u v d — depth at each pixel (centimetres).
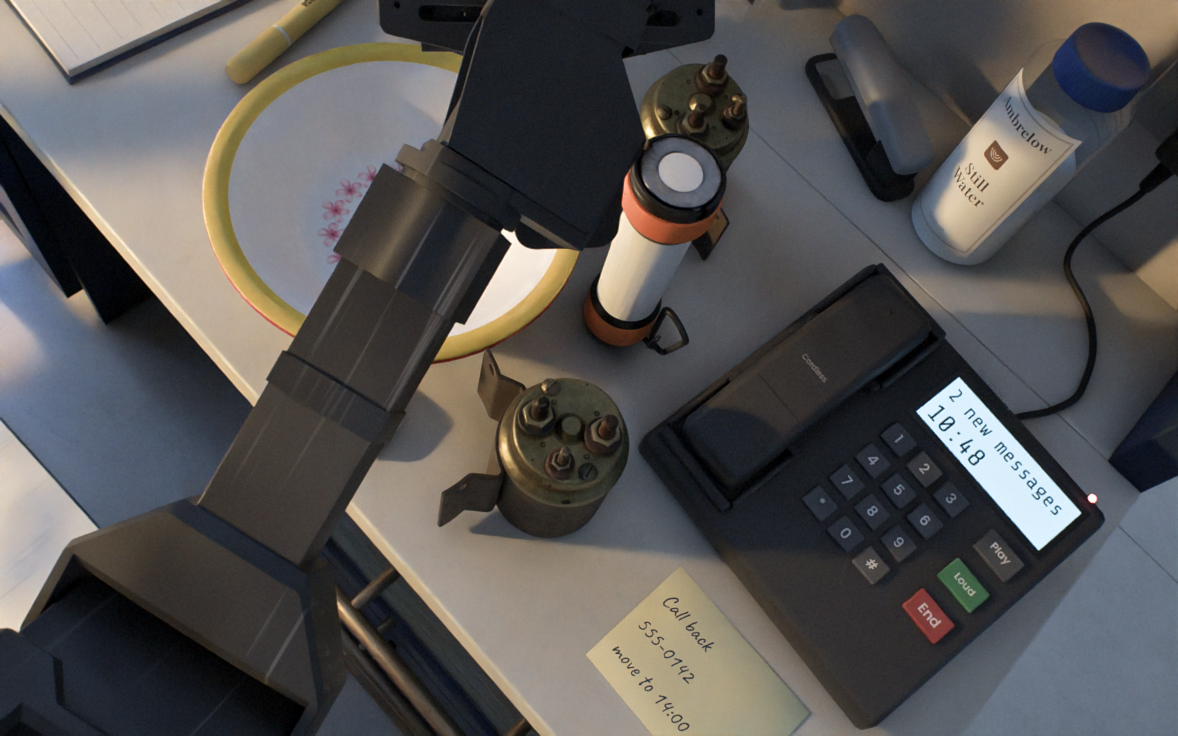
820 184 70.9
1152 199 68.7
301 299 55.8
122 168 60.8
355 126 63.1
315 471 33.2
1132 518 153.9
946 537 56.2
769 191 69.8
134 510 125.9
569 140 32.9
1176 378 68.9
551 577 55.6
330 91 61.6
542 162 32.7
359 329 33.2
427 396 58.6
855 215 70.4
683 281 65.4
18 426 127.2
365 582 84.1
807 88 74.4
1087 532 56.5
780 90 73.8
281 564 33.1
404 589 68.6
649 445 57.6
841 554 55.9
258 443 33.3
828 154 72.2
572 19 32.2
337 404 33.1
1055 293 71.0
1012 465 57.4
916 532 56.3
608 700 53.6
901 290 57.8
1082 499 57.1
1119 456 65.2
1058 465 57.9
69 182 59.9
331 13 68.7
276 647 32.7
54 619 32.8
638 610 55.8
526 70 32.1
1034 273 71.3
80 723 29.9
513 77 32.1
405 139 64.4
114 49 63.2
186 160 61.9
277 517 33.3
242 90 64.7
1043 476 57.3
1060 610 145.2
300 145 61.2
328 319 33.3
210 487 33.4
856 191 71.3
